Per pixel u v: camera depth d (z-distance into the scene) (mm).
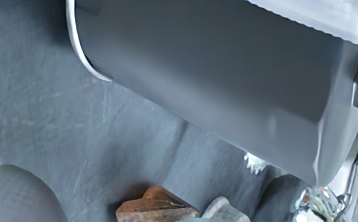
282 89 149
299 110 147
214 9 159
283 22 147
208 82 165
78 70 239
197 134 369
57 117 236
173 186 360
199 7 162
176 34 168
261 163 399
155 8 171
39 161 234
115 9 182
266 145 164
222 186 442
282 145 158
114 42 187
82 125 254
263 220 526
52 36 218
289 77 147
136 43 180
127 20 179
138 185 318
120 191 302
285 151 159
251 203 528
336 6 52
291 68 146
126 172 302
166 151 336
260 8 151
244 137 169
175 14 167
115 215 305
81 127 253
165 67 175
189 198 390
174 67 173
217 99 166
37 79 218
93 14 190
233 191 470
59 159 246
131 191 313
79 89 244
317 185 165
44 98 225
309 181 166
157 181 338
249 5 153
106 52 194
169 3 168
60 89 232
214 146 401
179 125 341
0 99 203
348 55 144
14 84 207
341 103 155
